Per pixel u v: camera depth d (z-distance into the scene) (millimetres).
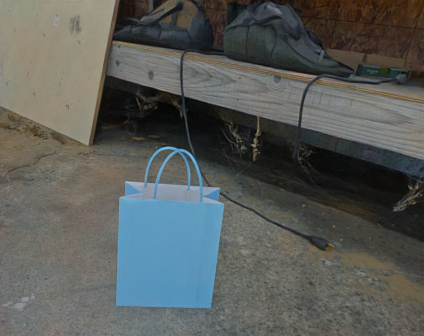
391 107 930
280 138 2106
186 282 730
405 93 949
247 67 1152
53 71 1714
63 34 1662
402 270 974
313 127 1071
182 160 1561
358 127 993
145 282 720
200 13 1465
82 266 834
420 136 905
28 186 1170
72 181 1243
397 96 914
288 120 1113
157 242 693
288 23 1091
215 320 728
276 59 1130
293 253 989
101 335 660
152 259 704
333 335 727
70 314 697
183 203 671
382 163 1839
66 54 1652
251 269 899
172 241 695
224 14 2309
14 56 1916
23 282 761
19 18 1879
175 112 2410
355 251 1038
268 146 1924
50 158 1410
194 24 1427
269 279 871
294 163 1710
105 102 2426
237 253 956
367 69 1304
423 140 903
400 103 914
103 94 2660
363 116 978
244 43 1230
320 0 1934
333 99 1015
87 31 1563
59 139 1586
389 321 783
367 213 1286
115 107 2329
